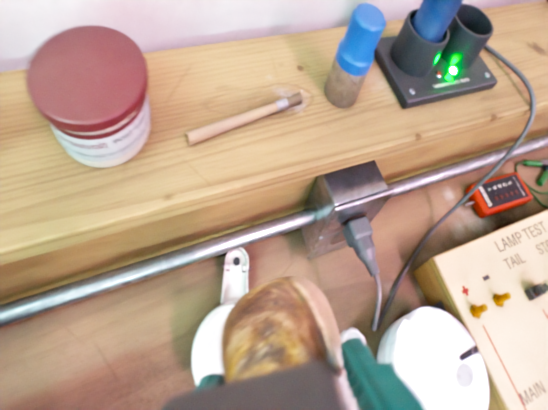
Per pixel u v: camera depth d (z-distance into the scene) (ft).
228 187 1.007
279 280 0.580
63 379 1.259
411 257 1.706
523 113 1.425
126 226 0.949
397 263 1.699
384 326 1.552
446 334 1.381
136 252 1.243
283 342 0.483
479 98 1.375
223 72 1.196
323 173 1.156
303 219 1.366
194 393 0.184
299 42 1.331
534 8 1.754
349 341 0.515
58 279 1.180
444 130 1.265
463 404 1.281
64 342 1.310
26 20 1.054
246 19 1.342
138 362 1.324
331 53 1.336
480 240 1.629
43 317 1.333
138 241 1.188
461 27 1.276
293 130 1.140
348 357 0.470
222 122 1.060
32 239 0.850
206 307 1.454
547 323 1.503
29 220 0.868
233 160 1.049
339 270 1.630
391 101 1.280
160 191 0.964
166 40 1.282
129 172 0.972
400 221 1.808
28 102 1.012
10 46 1.094
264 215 1.415
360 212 1.310
